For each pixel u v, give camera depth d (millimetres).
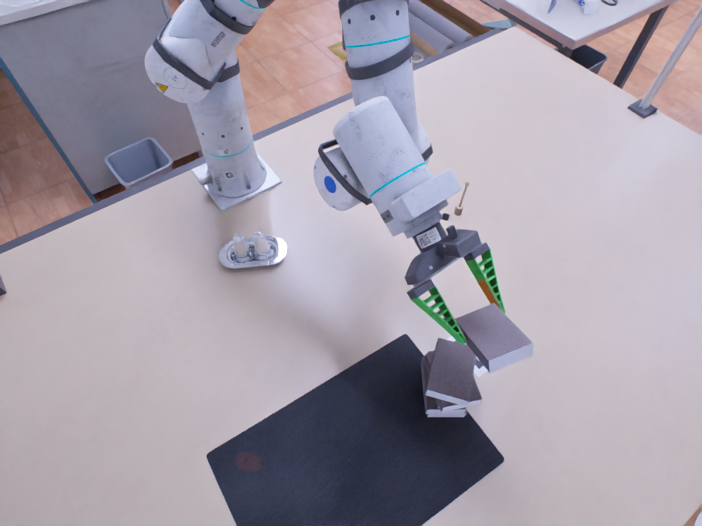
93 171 2102
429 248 686
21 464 819
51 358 931
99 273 1046
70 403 880
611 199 1175
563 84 1446
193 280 1036
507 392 893
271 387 898
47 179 2347
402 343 948
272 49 3008
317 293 1017
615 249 1086
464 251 629
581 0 1773
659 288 1026
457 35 2543
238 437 843
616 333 964
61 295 1013
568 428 855
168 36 804
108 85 1876
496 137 1306
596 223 1131
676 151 1275
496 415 868
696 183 1207
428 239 683
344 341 953
